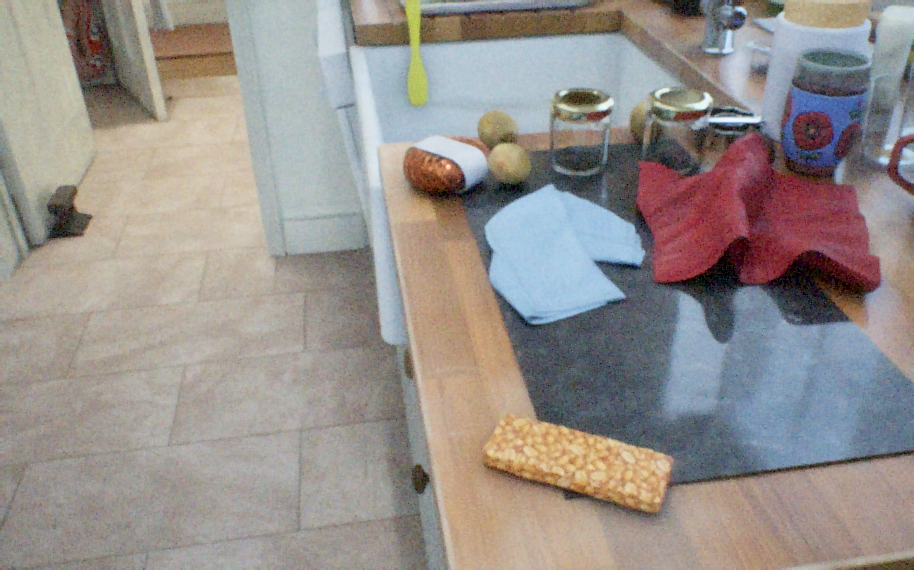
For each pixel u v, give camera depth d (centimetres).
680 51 133.9
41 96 271.9
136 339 219.0
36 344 217.7
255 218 277.0
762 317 69.1
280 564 156.4
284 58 225.6
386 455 180.8
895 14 97.1
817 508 51.7
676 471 54.2
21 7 262.0
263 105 231.5
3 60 246.6
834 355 64.5
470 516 51.6
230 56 433.7
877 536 49.8
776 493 52.8
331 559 157.3
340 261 252.1
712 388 61.3
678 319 69.0
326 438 185.7
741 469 54.3
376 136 115.8
